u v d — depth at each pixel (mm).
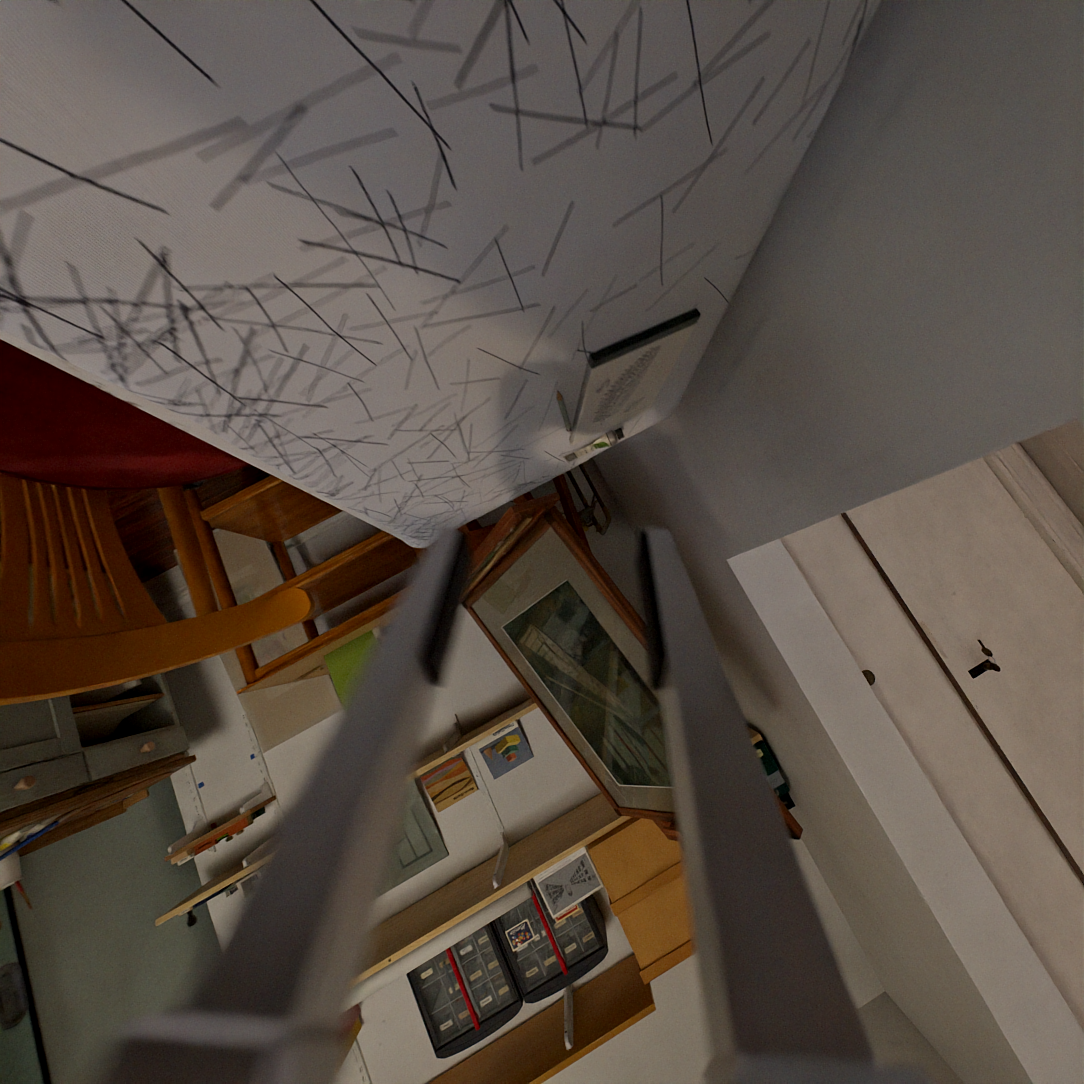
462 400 455
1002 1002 931
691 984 1608
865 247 442
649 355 552
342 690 1403
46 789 1165
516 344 417
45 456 594
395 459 493
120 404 576
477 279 325
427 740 1796
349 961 55
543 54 220
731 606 1246
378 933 1592
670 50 249
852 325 494
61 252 196
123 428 613
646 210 348
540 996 1468
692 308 523
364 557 1456
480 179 260
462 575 98
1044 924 1039
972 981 942
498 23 201
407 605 85
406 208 254
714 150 328
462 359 397
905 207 393
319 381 337
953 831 996
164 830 1749
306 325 289
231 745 1814
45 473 624
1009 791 1095
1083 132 281
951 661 1132
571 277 373
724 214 399
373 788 61
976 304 377
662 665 76
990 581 1169
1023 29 285
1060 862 1063
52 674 569
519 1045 1508
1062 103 284
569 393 560
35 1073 1153
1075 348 332
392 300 305
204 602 758
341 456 437
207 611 756
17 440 553
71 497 674
